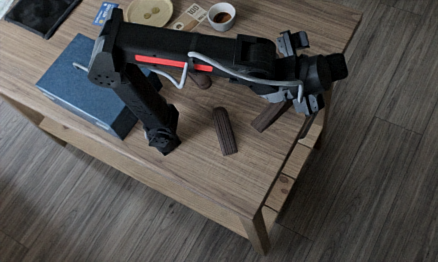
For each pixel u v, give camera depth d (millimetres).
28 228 1960
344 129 1939
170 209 1900
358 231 1748
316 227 1778
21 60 1269
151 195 1941
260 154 1038
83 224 1930
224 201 1002
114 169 2021
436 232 1704
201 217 1865
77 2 1320
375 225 1748
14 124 2209
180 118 1111
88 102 1064
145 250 1841
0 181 2082
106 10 1301
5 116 2238
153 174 1717
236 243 1798
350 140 1914
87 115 1066
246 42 702
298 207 1823
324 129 1756
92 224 1924
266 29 1189
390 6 2179
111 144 1108
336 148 1908
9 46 1299
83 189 2001
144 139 1101
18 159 2119
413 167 1824
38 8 1326
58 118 1165
